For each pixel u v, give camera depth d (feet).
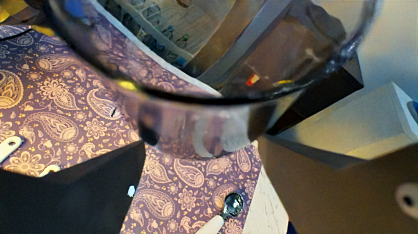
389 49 2.970
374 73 3.222
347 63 2.239
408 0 2.605
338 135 3.012
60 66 1.290
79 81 1.302
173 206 1.202
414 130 2.216
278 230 1.482
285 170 0.274
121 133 1.268
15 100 1.079
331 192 0.196
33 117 1.080
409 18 2.696
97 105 1.282
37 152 1.014
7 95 1.072
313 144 3.337
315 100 2.422
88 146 1.140
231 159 1.588
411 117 2.426
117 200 0.268
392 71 3.109
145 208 1.125
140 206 1.118
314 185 0.219
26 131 1.035
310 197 0.228
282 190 0.287
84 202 0.208
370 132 2.584
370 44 3.029
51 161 1.024
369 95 3.062
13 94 1.088
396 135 2.275
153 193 1.184
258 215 1.462
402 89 3.191
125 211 0.288
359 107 3.059
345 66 2.146
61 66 1.293
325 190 0.204
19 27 1.286
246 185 1.534
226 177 1.483
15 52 1.199
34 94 1.138
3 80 1.098
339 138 2.953
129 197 0.299
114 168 0.262
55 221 0.173
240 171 1.572
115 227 0.263
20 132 1.021
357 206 0.169
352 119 3.005
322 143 3.176
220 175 1.467
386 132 2.399
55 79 1.235
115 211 0.263
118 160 0.271
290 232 4.359
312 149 0.250
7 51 1.180
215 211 1.313
